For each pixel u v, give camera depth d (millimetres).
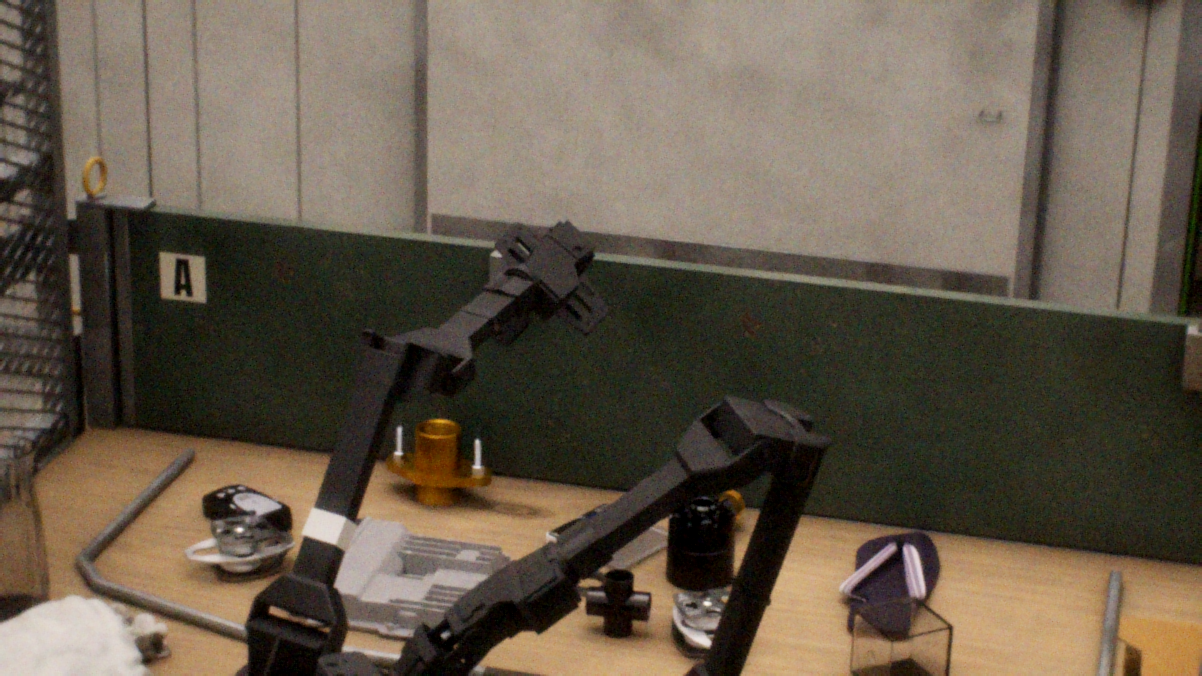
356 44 4337
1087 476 2895
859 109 4060
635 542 2921
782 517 2169
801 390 2946
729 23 4063
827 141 4093
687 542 2790
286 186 4467
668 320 2956
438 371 2440
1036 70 3962
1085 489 2902
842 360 2920
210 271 3085
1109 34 4006
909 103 4035
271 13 4355
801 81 4067
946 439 2922
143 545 2872
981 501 2939
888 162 4079
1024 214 4051
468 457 3088
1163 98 4021
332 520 2405
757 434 2103
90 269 3109
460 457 2999
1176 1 3961
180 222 3071
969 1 3951
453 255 2995
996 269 4098
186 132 4479
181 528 2918
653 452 3023
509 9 4149
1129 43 4003
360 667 2096
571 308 2818
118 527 2890
